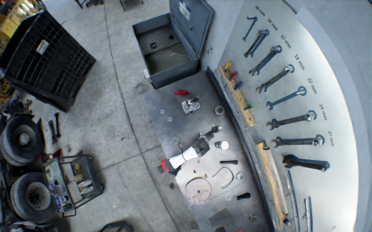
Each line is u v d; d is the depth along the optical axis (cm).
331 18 15.0
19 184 99.2
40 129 194.4
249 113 81.7
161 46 141.4
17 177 118.5
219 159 112.5
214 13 68.7
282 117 55.3
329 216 31.0
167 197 191.6
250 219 99.5
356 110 14.5
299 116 44.2
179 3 97.6
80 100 210.5
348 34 12.7
